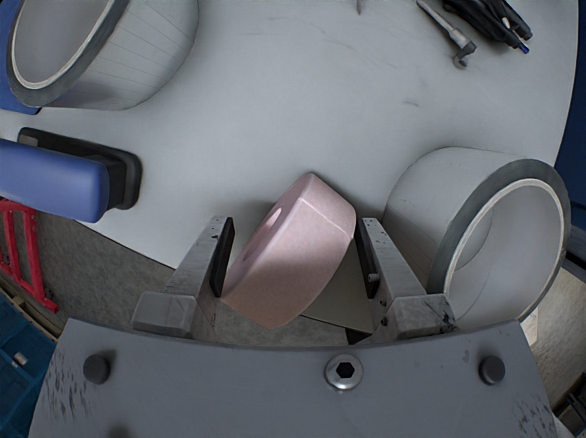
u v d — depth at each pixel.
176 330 0.053
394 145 0.131
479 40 0.106
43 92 0.062
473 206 0.079
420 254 0.096
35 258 0.894
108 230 0.149
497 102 0.119
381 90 0.122
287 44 0.114
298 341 1.134
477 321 0.109
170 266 0.158
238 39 0.112
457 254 0.084
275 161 0.135
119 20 0.056
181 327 0.053
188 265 0.074
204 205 0.143
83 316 1.147
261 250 0.082
